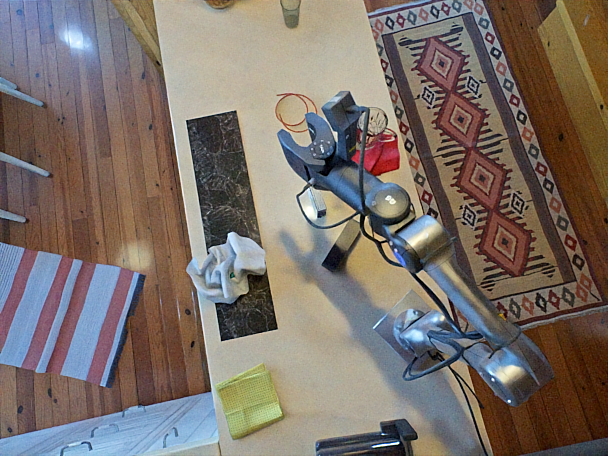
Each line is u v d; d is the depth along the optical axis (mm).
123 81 2154
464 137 2030
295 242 1032
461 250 1909
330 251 954
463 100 2075
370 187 563
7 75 2178
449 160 2007
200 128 1106
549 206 1944
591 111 1905
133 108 2118
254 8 1185
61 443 1387
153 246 1957
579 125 1995
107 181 2035
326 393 952
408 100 2083
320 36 1160
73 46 2207
